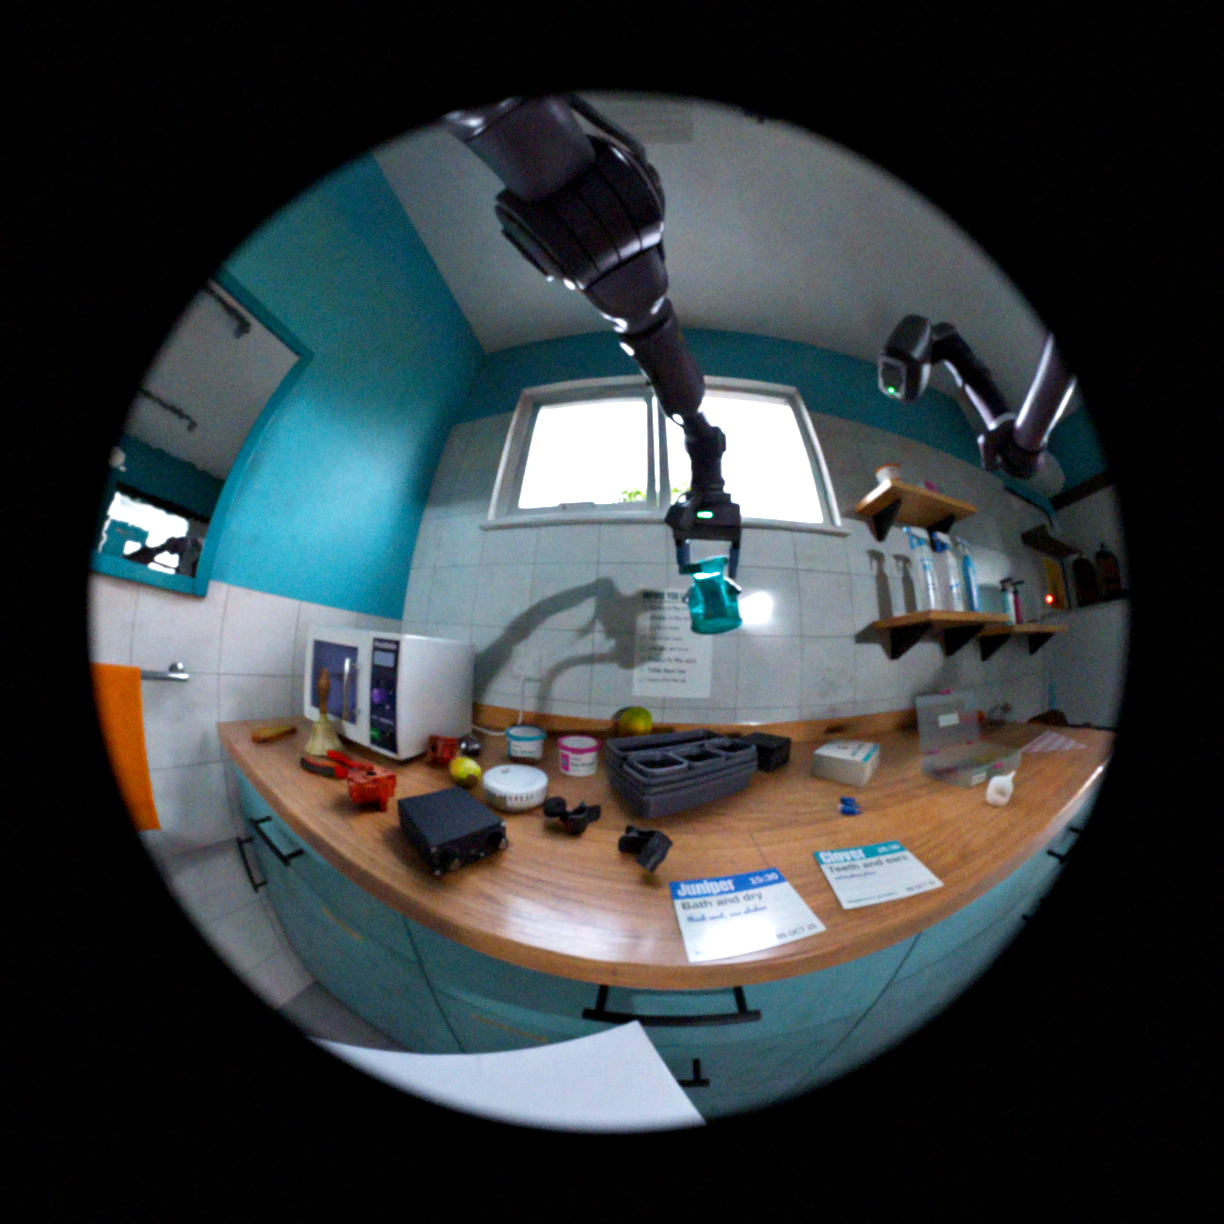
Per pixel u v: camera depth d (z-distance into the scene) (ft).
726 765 1.256
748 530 2.505
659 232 0.210
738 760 1.293
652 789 1.079
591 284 0.328
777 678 2.252
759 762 1.580
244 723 0.929
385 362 1.895
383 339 1.734
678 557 1.317
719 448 0.993
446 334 2.607
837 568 2.317
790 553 2.412
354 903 0.553
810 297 2.062
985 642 1.741
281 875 0.618
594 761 1.618
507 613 2.689
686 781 1.146
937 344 0.299
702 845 0.869
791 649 2.274
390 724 1.288
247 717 1.026
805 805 1.048
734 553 1.177
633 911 0.549
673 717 2.328
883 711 2.008
